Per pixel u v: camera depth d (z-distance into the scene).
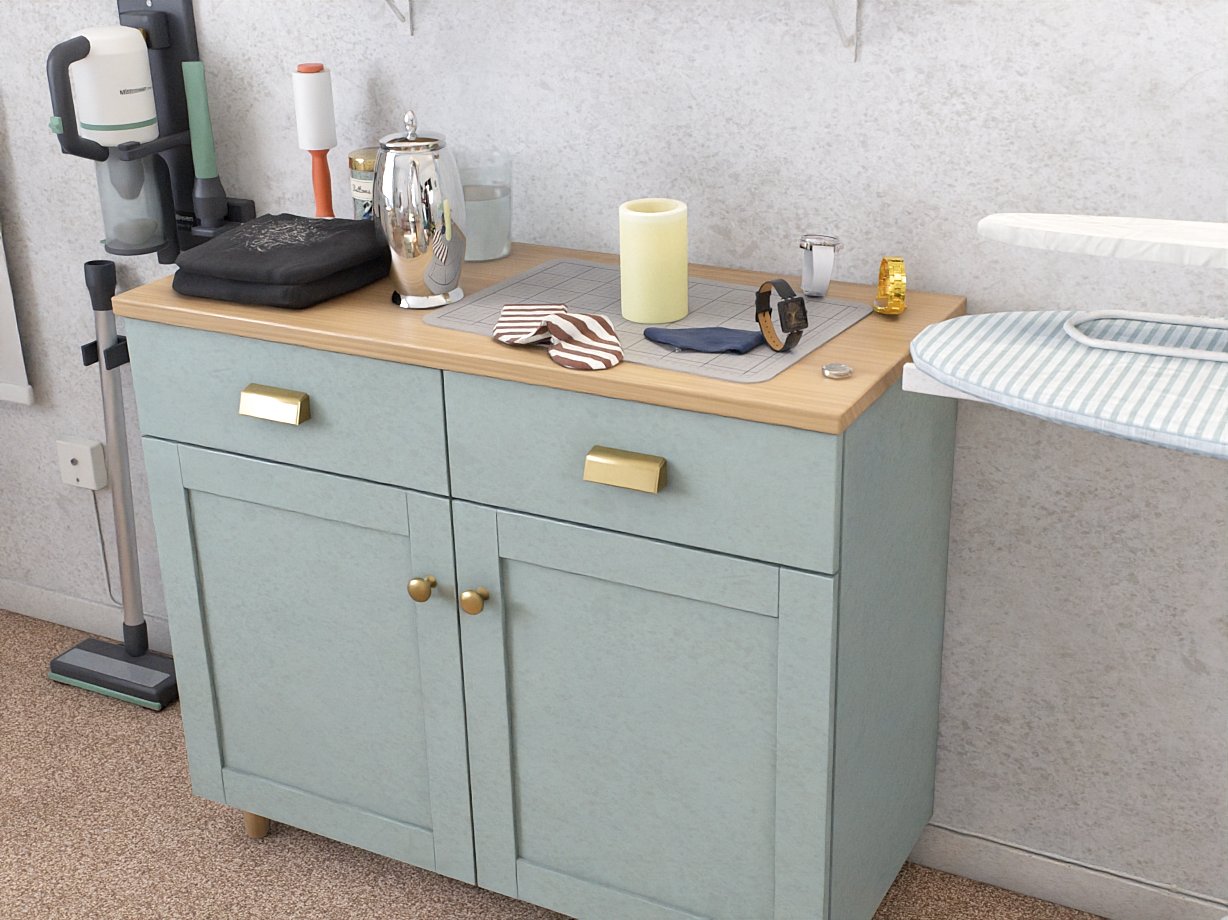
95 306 2.581
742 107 2.011
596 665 1.892
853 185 1.979
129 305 2.014
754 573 1.735
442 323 1.891
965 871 2.243
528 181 2.193
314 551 2.040
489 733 2.001
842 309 1.902
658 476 1.725
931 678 2.106
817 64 1.946
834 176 1.986
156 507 2.137
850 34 1.909
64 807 2.456
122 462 2.670
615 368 1.743
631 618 1.843
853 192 1.982
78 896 2.262
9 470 2.911
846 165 1.974
